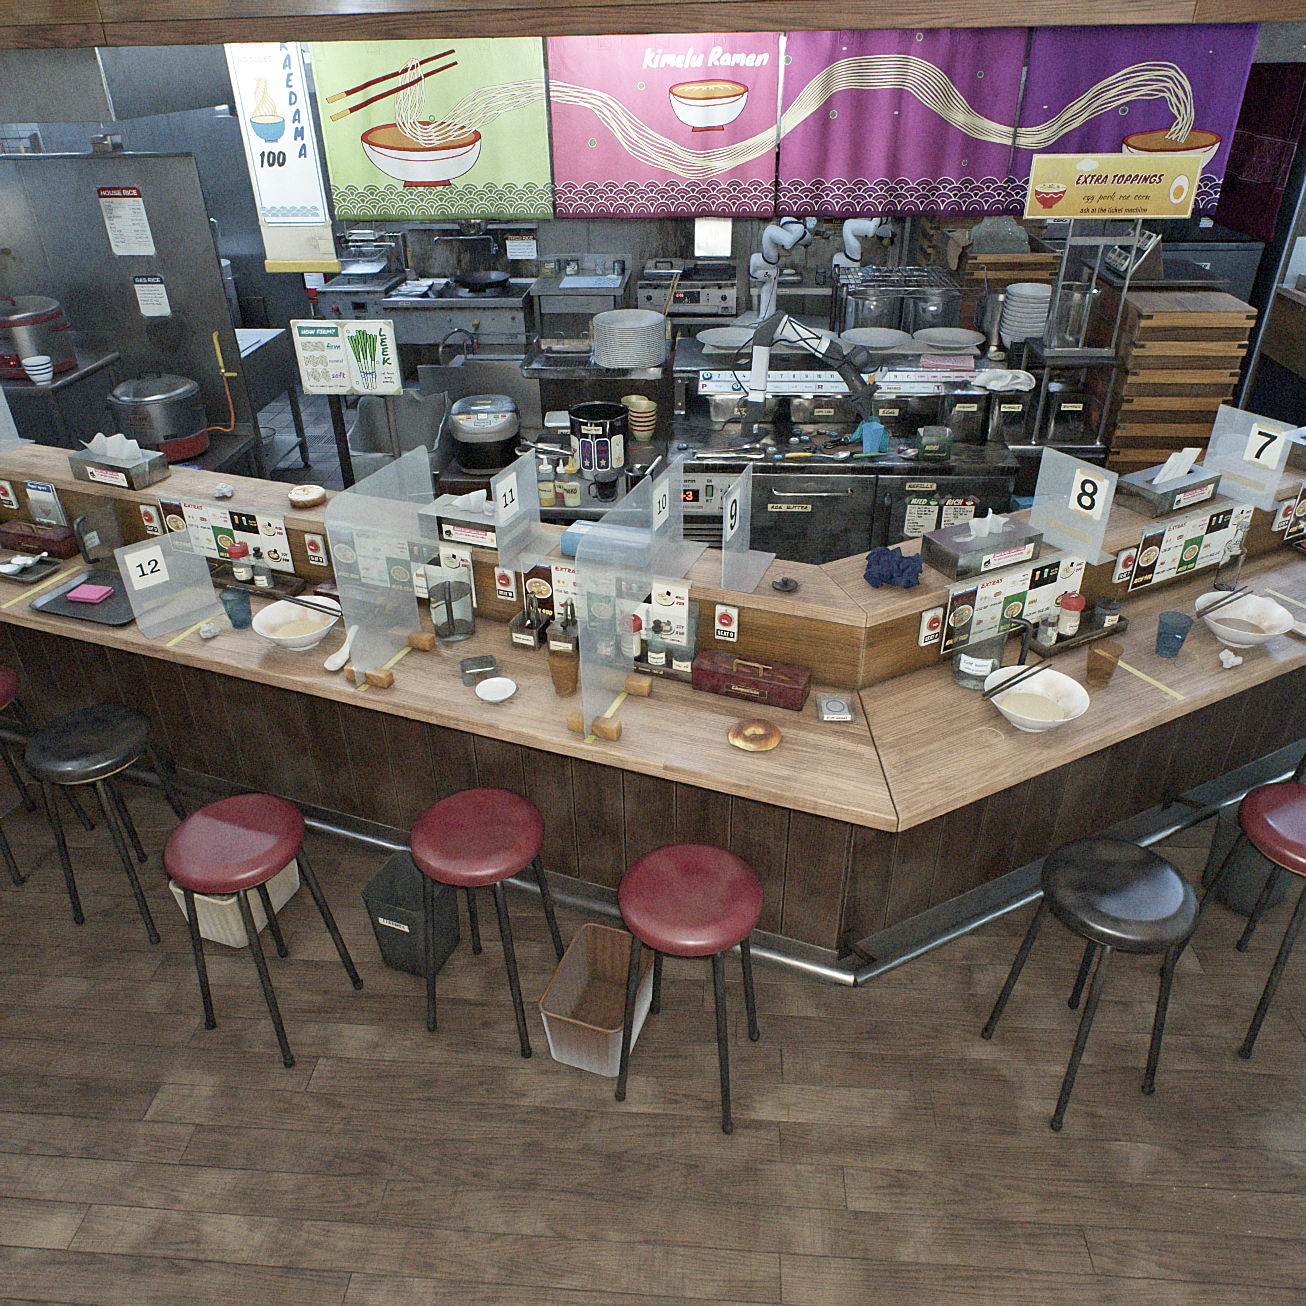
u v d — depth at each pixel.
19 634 3.300
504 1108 2.392
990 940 2.803
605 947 2.650
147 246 4.807
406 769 2.900
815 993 2.661
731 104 3.198
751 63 3.140
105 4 2.399
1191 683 2.267
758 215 3.353
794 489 3.527
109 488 2.870
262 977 2.373
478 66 3.195
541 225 6.750
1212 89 3.082
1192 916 2.070
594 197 3.376
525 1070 2.479
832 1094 2.407
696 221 6.582
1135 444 3.600
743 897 2.124
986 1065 2.466
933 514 3.534
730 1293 2.032
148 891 3.026
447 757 2.809
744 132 3.245
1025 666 2.208
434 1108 2.396
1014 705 2.160
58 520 2.998
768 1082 2.447
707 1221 2.156
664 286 6.804
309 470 5.958
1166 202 3.198
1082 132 3.163
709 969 2.736
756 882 2.176
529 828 2.324
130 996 2.694
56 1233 2.158
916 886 2.647
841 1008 2.618
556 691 2.288
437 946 2.697
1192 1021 2.563
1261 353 4.952
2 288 4.924
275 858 2.272
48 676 3.357
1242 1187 2.195
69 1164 2.292
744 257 6.754
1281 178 3.361
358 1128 2.355
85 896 3.013
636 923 2.088
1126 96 3.098
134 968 2.775
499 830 2.321
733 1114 2.368
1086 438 3.616
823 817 2.410
